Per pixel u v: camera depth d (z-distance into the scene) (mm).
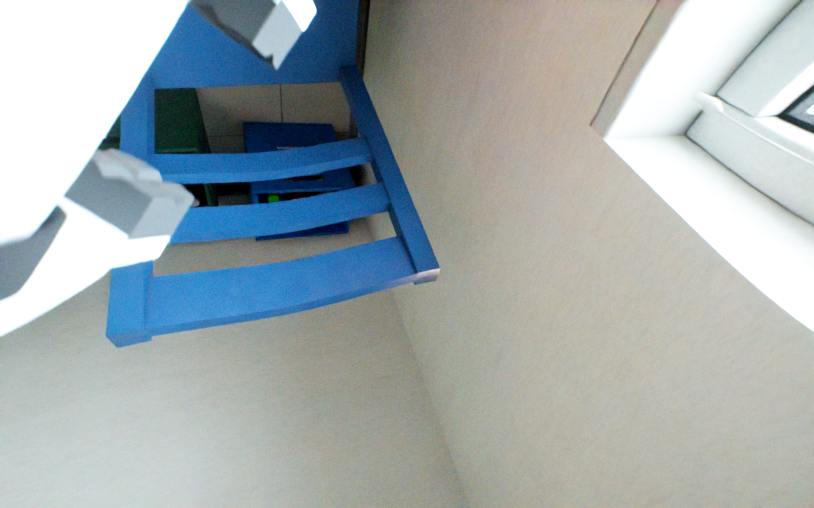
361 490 945
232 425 986
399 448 1017
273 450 967
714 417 405
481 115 710
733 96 468
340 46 837
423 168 967
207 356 1083
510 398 738
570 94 518
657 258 435
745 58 459
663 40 404
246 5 75
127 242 78
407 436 1039
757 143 453
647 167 455
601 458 549
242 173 678
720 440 404
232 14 75
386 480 967
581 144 511
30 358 1023
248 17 75
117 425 952
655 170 454
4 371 1003
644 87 439
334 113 1453
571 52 508
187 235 592
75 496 875
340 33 819
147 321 508
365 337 1196
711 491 423
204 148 1238
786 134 438
